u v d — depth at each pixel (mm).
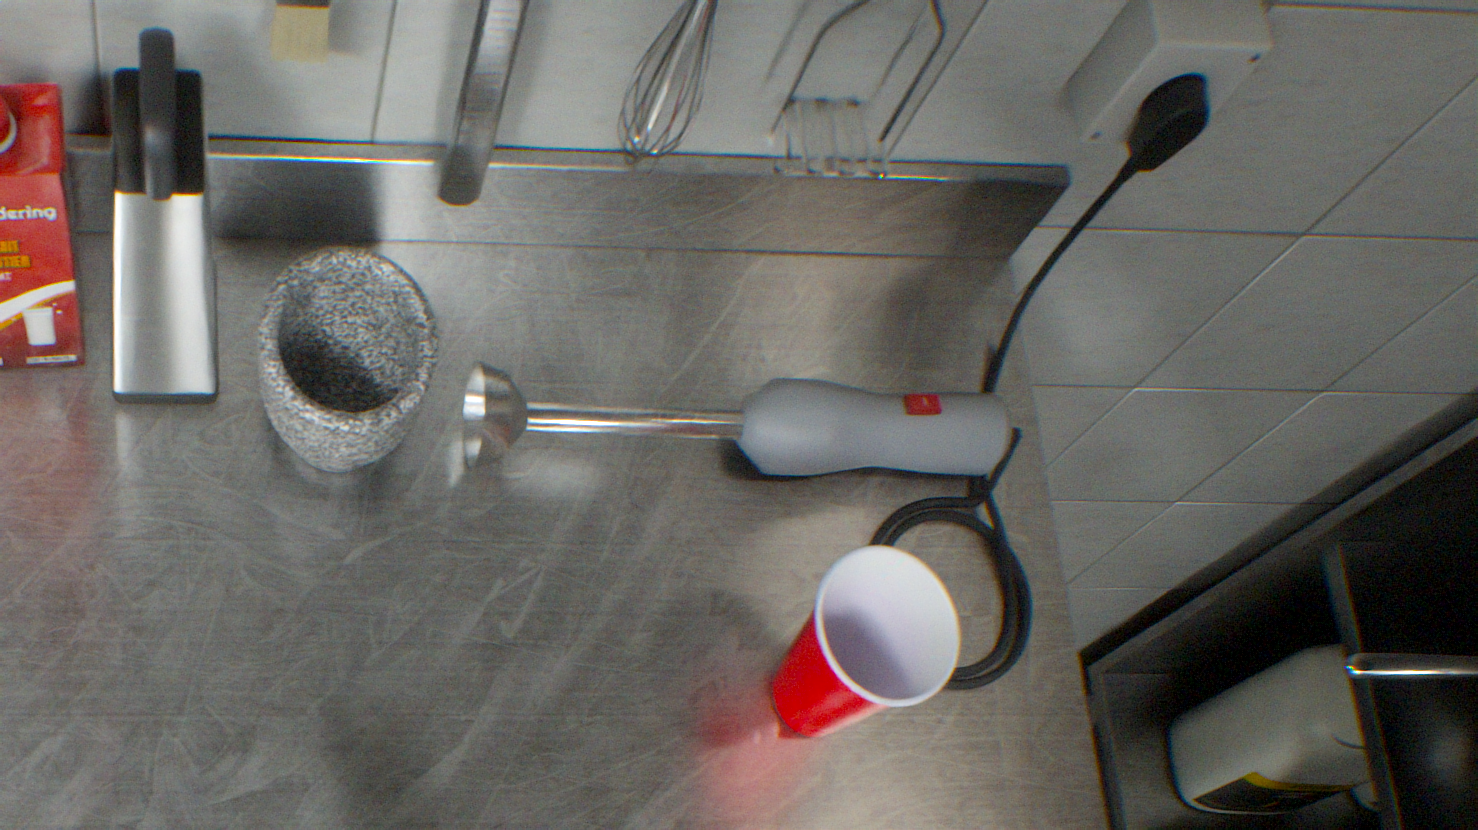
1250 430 1365
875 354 1050
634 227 1033
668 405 1025
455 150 923
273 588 964
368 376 984
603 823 941
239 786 927
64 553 958
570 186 991
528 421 965
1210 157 1010
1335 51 920
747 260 1062
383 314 956
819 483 1019
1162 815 1786
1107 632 1830
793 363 1042
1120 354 1238
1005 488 1030
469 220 1021
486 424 939
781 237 1049
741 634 984
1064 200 1048
